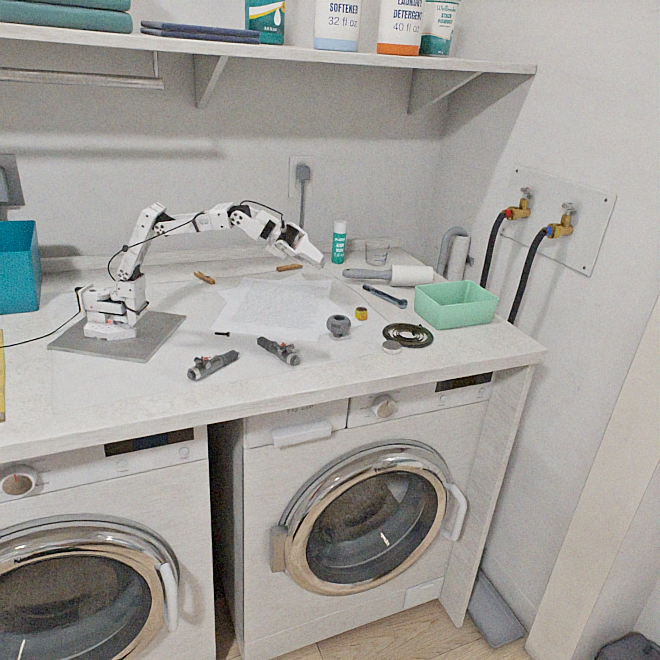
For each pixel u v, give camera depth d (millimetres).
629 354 1148
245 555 1206
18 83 1198
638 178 1082
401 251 1580
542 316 1360
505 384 1222
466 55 1506
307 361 999
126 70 1261
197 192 1447
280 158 1490
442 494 1305
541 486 1442
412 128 1600
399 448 1201
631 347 1141
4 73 931
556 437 1369
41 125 1248
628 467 1128
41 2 947
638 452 1101
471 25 1474
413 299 1284
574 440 1316
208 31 1065
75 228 1374
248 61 1350
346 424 1144
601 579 1234
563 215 1216
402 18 1165
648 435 1076
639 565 1255
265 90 1395
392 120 1565
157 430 839
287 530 1178
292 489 1166
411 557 1380
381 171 1625
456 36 1525
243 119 1407
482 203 1516
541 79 1275
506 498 1583
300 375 959
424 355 1052
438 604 1615
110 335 998
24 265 1043
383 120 1554
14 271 1042
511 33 1345
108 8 973
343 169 1576
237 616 1407
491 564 1679
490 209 1489
